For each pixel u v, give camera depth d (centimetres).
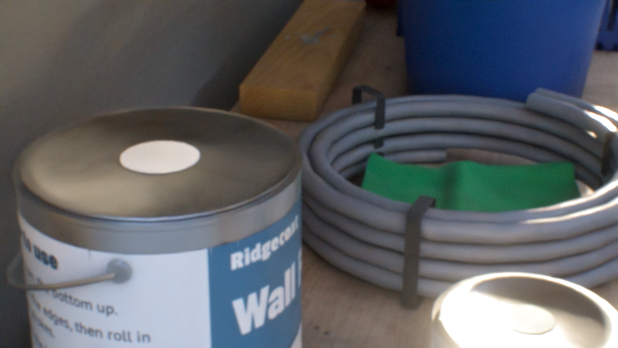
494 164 107.9
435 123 105.3
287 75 120.8
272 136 63.7
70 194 56.1
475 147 106.5
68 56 91.0
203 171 59.1
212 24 130.8
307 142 94.6
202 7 124.7
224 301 56.5
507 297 60.6
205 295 55.8
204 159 60.6
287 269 59.9
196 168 59.4
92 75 96.1
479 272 80.2
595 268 83.1
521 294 60.9
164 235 53.7
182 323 56.0
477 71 114.9
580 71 118.5
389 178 99.8
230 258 55.7
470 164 100.5
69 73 91.5
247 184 57.6
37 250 56.9
